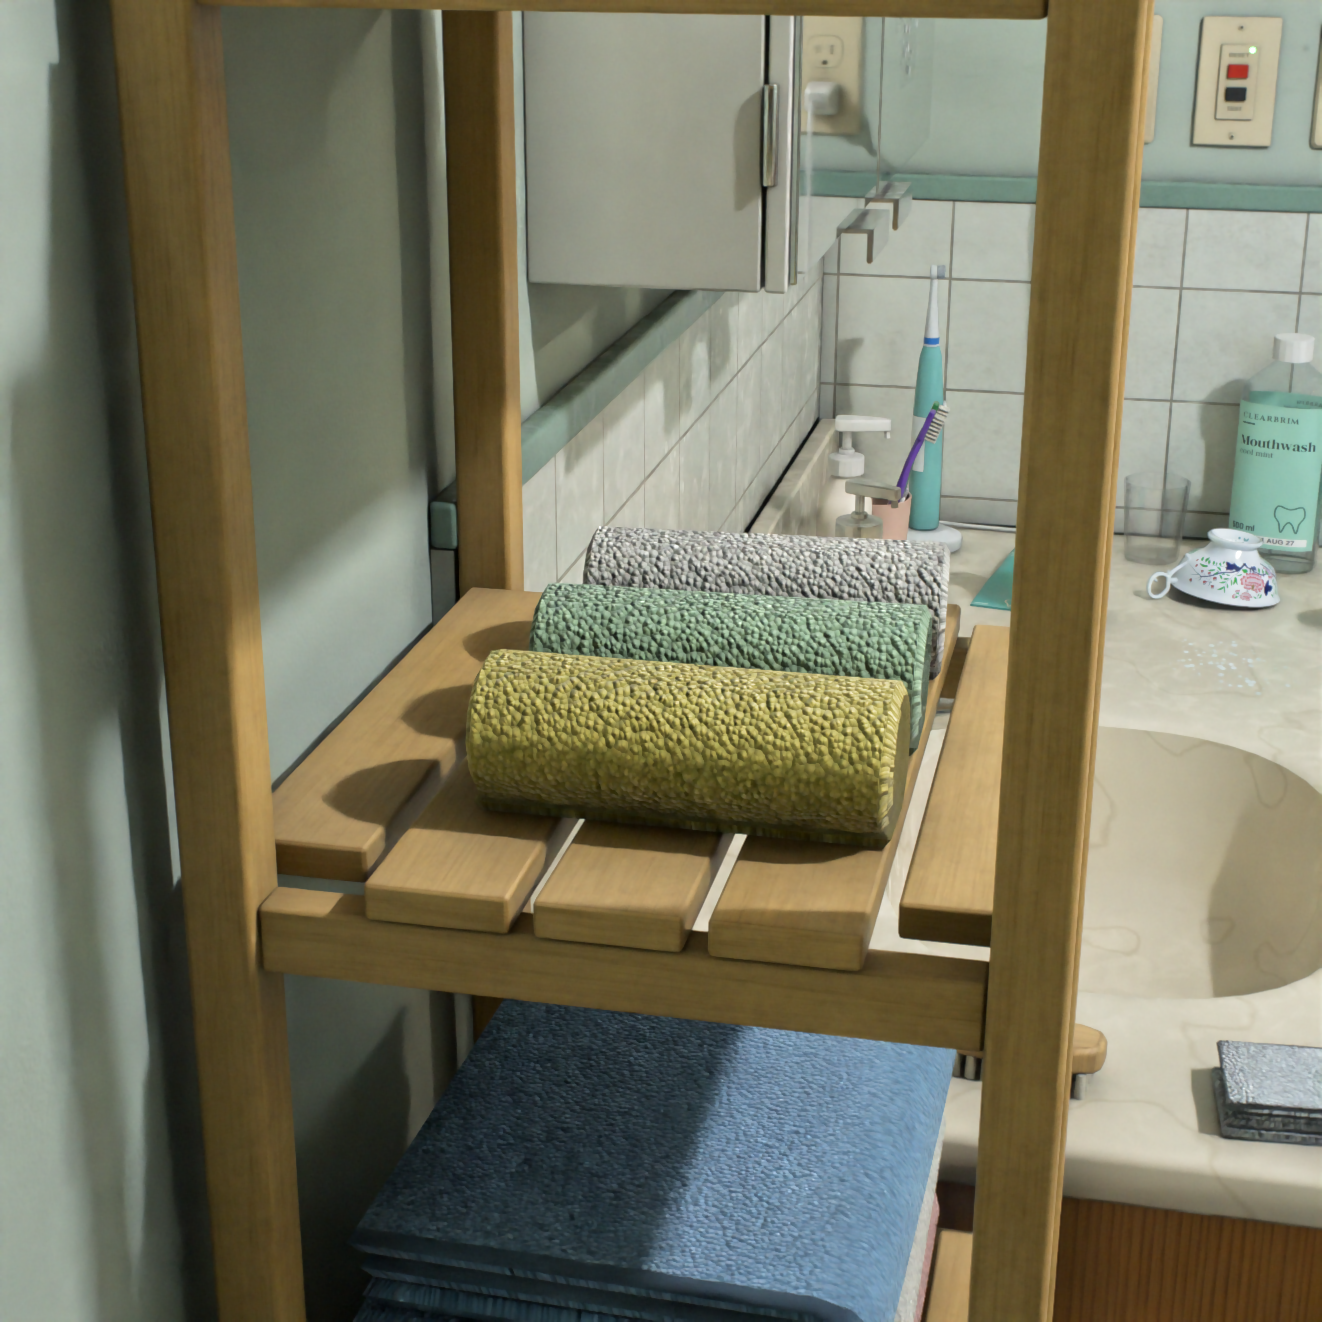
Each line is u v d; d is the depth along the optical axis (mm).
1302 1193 1096
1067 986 684
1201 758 1654
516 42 1100
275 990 768
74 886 698
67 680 682
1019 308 2088
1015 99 2035
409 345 975
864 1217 845
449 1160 878
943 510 2172
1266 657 1809
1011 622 648
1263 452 1988
